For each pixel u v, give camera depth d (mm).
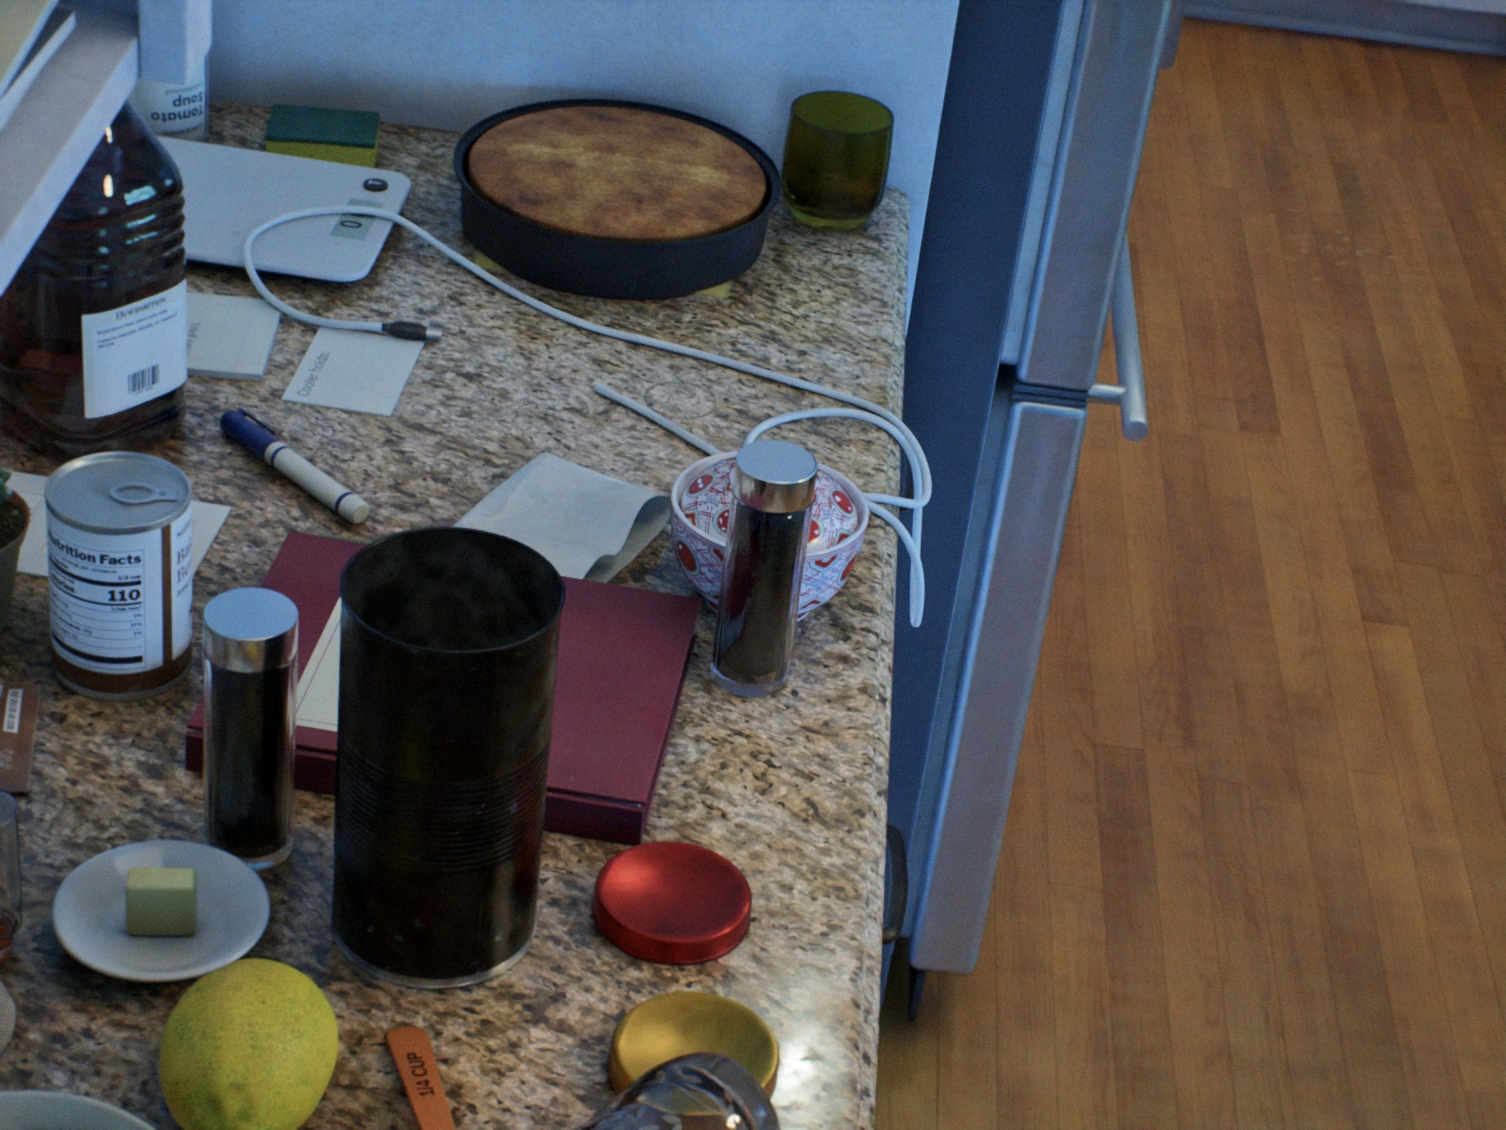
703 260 1912
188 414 1721
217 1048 1174
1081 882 2878
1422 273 4193
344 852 1293
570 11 2052
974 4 2074
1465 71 4905
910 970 2701
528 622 1295
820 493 1573
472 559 1292
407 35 2070
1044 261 2189
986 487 2330
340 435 1720
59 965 1297
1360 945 2842
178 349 1660
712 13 2046
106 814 1392
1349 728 3165
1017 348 2241
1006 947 2778
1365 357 3941
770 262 1983
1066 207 2161
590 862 1402
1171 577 3393
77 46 1025
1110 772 3044
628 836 1413
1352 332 4002
